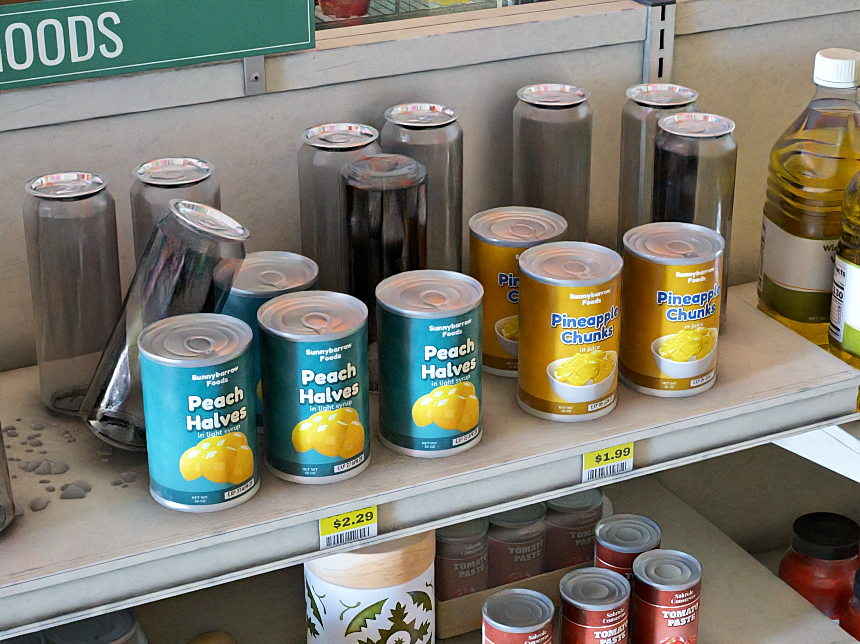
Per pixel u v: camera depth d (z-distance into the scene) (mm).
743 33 1581
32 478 1218
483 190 1521
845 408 1374
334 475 1210
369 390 1336
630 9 1514
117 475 1222
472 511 1240
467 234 1530
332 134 1368
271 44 1370
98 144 1350
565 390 1282
